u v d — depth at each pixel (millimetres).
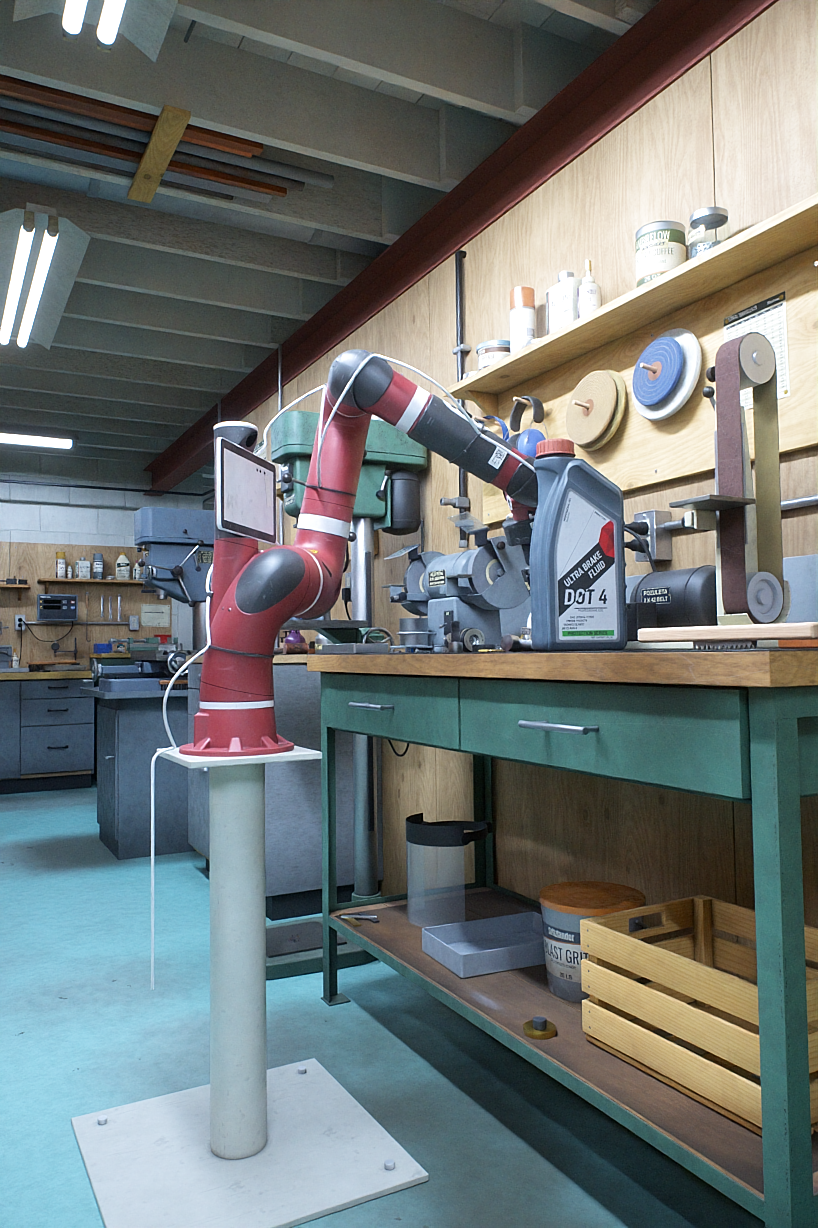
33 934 2917
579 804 2238
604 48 2511
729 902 1813
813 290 1630
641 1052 1428
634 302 1883
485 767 2592
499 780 2556
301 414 2681
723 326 1816
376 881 2794
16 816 5080
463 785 2729
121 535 6889
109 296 3880
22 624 6464
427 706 1839
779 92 1726
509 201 2641
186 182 2748
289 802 3054
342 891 3150
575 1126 1698
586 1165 1569
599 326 2020
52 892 3433
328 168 3052
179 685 4093
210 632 1630
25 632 6517
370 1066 1955
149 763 4044
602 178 2185
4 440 5673
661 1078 1399
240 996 1595
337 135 2621
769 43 1748
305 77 2581
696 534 1903
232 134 2503
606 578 1500
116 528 6870
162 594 4331
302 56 2528
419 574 2452
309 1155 1590
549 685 1474
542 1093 1826
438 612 2303
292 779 3063
